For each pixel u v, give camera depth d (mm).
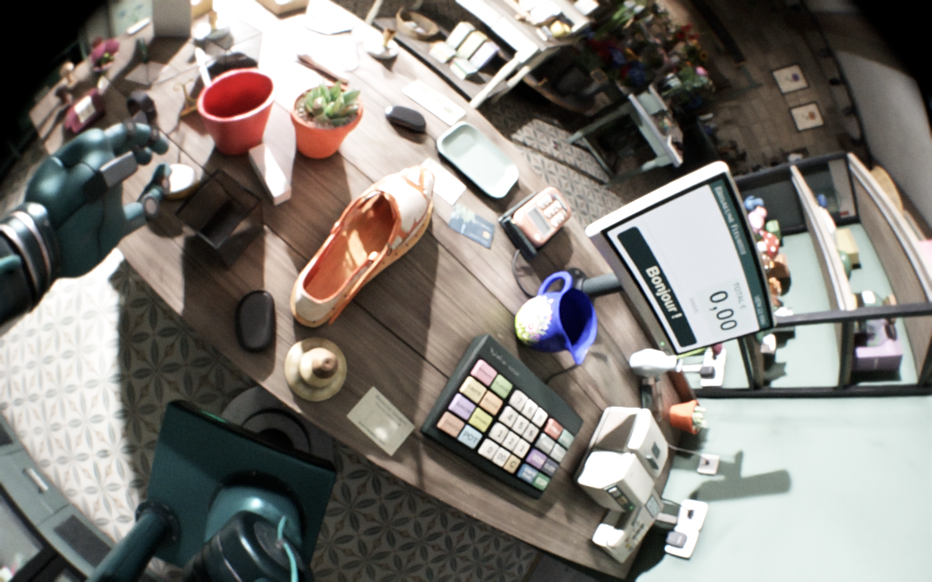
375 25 1233
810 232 780
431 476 462
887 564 201
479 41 1196
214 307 304
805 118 1670
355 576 1208
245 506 321
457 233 499
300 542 357
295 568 250
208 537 288
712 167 276
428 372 466
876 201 358
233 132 244
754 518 613
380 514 1302
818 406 604
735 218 303
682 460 916
